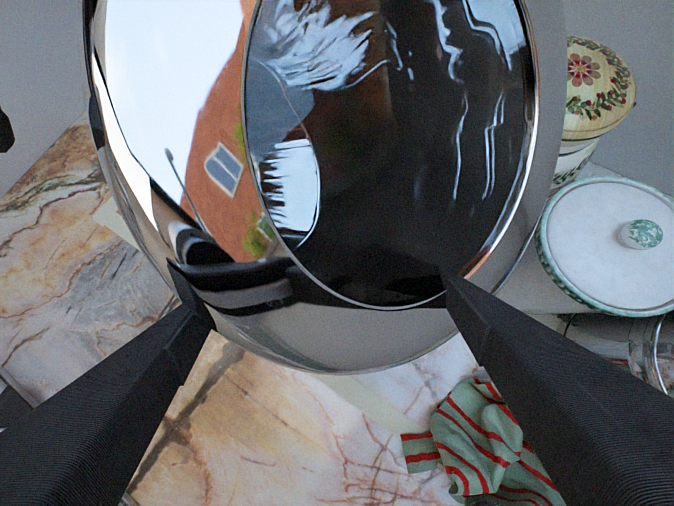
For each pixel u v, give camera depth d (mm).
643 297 293
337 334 87
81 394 66
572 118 282
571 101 282
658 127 423
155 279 539
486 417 399
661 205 316
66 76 606
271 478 437
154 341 82
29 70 556
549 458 60
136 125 54
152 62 52
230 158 62
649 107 409
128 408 66
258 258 70
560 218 323
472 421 424
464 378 451
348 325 88
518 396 69
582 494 52
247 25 58
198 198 61
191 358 92
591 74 285
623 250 302
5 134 70
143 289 536
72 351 516
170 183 58
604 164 517
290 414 458
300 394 465
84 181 612
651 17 335
